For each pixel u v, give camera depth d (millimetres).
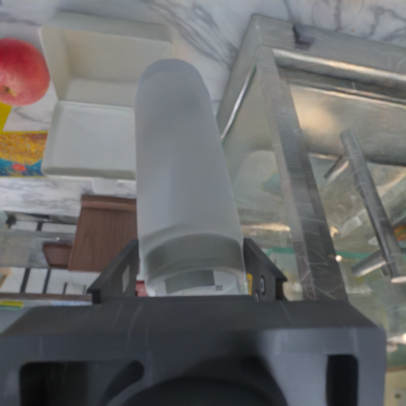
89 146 441
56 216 2248
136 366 91
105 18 394
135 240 183
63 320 88
